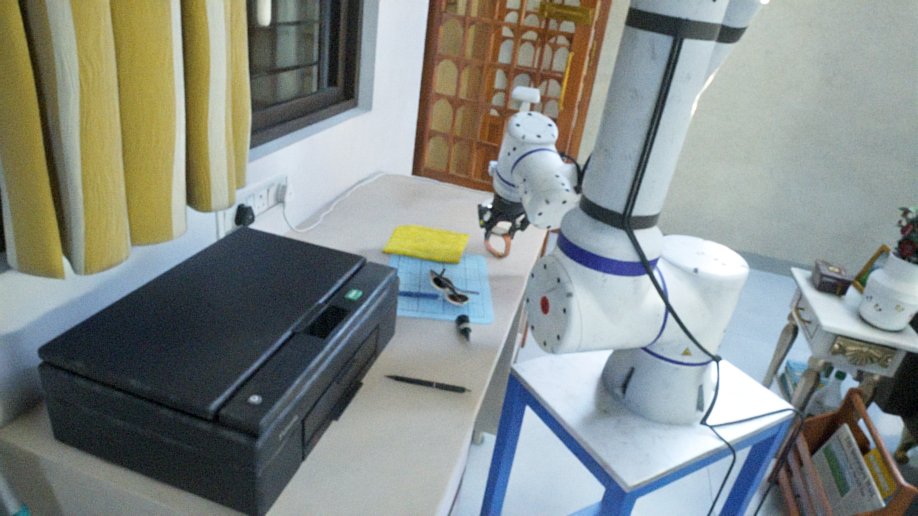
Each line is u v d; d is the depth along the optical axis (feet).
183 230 2.400
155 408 2.105
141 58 2.012
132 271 3.058
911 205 9.978
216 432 2.049
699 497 5.799
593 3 5.924
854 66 9.437
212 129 2.496
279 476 2.233
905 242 5.293
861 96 9.573
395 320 3.327
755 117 10.181
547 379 3.532
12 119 1.786
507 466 3.913
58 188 2.027
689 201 11.082
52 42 1.729
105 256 2.057
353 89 5.573
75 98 1.797
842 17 9.223
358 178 5.776
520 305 5.267
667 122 2.451
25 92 1.746
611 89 2.556
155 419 2.119
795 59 9.653
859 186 10.111
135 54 1.996
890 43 9.162
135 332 2.362
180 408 2.074
